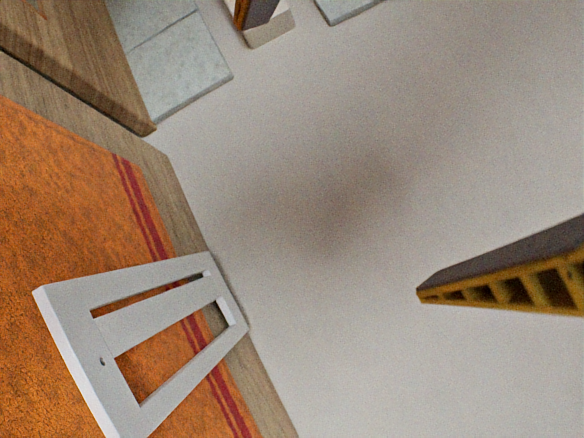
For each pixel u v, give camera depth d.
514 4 0.538
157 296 0.339
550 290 0.093
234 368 0.445
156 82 0.598
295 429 0.516
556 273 0.095
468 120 0.532
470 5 0.549
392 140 0.546
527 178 0.510
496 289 0.103
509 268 0.096
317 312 0.537
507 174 0.515
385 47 0.562
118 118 0.534
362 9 0.566
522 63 0.527
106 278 0.282
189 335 0.378
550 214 0.500
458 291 0.123
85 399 0.215
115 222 0.352
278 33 0.583
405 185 0.537
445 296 0.124
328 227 0.547
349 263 0.537
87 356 0.224
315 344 0.533
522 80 0.525
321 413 0.521
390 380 0.511
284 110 0.576
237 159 0.579
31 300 0.216
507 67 0.530
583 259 0.076
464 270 0.117
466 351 0.500
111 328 0.259
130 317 0.287
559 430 0.465
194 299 0.405
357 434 0.510
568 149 0.504
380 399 0.511
